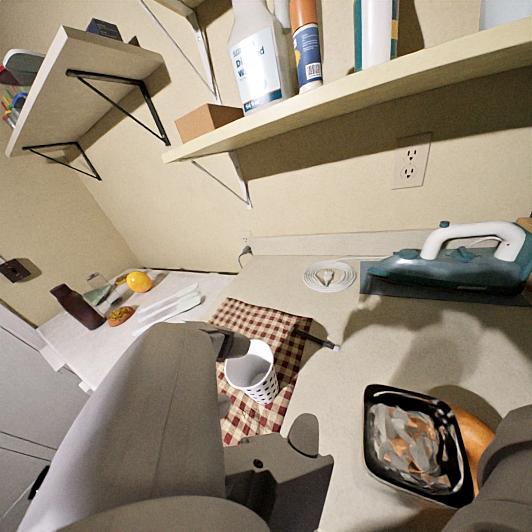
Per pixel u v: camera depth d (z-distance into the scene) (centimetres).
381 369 29.1
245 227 70.8
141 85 51.5
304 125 42.0
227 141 32.8
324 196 52.4
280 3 25.2
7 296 73.9
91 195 100.2
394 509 17.2
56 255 88.5
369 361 30.6
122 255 116.7
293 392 29.5
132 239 112.2
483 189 37.6
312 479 6.2
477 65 19.3
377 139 40.0
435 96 32.5
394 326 34.7
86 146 77.9
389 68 18.3
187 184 69.0
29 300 80.2
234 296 55.4
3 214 71.8
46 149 73.9
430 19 27.1
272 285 55.3
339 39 32.8
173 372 5.4
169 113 54.7
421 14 27.2
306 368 32.3
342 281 48.3
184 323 11.4
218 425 5.0
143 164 71.4
